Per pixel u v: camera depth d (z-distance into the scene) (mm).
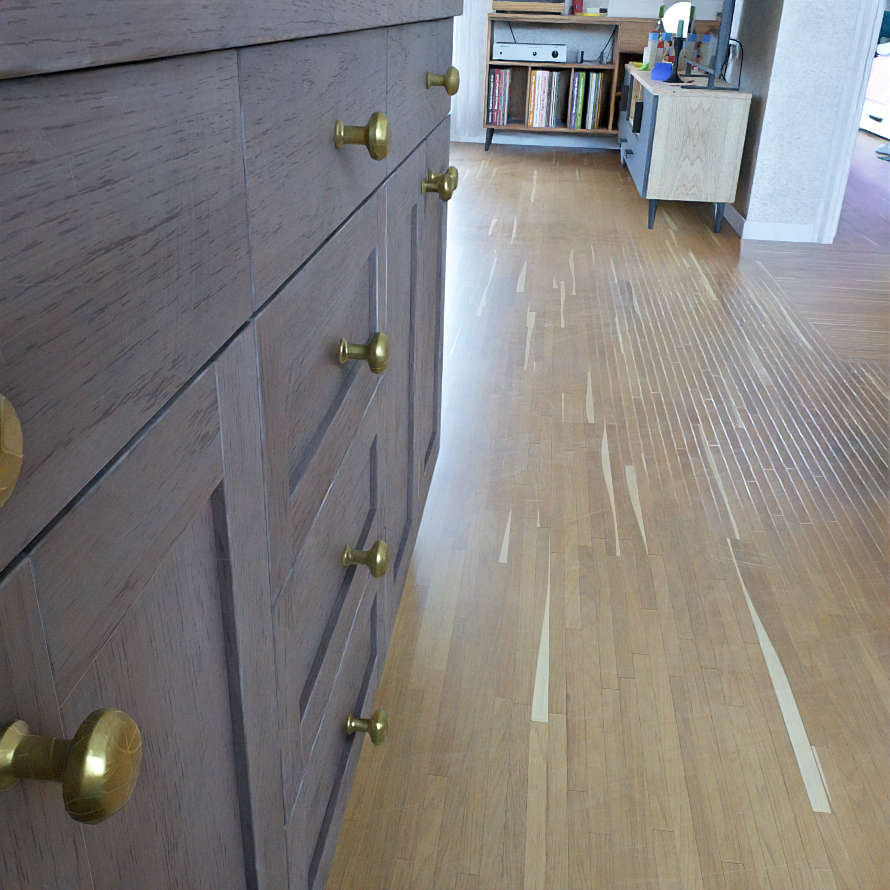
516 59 5512
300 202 554
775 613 1444
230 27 377
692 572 1541
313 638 722
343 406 732
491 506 1722
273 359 521
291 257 543
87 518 311
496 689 1265
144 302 343
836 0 3391
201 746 471
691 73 4585
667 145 3722
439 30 1159
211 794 494
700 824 1067
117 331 322
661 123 3689
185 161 372
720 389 2284
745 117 3645
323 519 689
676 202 4444
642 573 1534
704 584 1510
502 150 5815
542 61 5632
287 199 525
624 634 1384
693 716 1229
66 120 277
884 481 1861
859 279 3263
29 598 277
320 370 676
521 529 1650
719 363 2450
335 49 613
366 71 721
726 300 2980
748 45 3980
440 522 1664
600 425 2067
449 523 1662
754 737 1197
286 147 515
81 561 309
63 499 293
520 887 984
